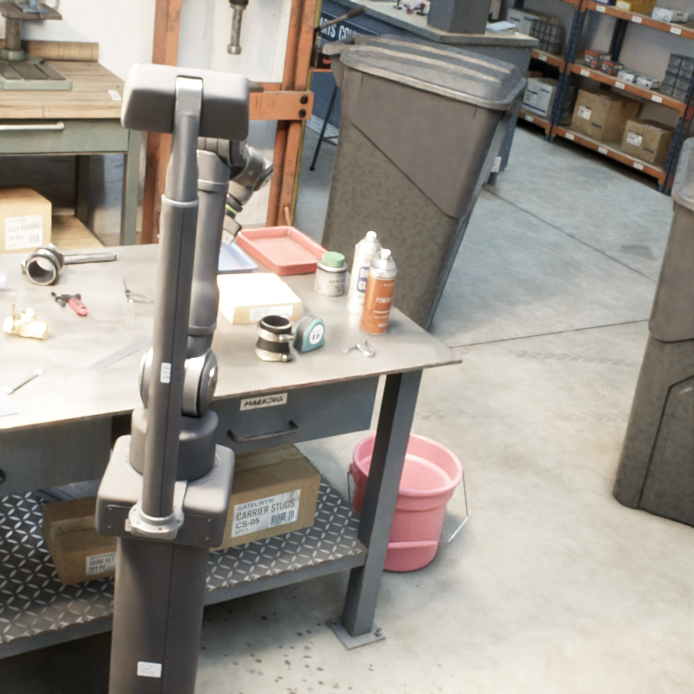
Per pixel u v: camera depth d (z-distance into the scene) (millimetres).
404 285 4185
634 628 2983
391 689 2633
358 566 2695
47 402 1980
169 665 1969
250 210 5221
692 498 3442
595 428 4033
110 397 2029
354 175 4043
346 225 4148
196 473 1822
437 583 3041
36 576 2377
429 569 3095
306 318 2314
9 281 2440
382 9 6679
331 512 2763
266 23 4806
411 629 2846
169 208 1454
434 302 4392
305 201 6020
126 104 1409
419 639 2815
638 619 3022
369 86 3855
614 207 6796
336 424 2365
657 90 7338
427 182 3949
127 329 2302
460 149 3852
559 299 5197
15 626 2226
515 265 5549
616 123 7826
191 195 1453
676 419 3314
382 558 2683
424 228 4049
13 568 2390
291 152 4692
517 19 8628
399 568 3049
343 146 4012
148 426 1621
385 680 2659
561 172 7402
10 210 4053
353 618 2750
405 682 2662
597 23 8267
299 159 5192
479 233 5941
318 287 2626
